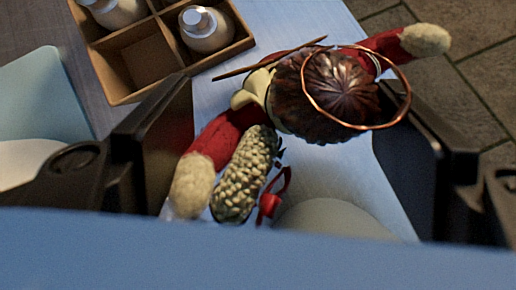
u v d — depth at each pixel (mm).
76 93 239
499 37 1031
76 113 230
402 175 72
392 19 1083
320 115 76
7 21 269
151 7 216
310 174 207
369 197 200
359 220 163
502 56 1008
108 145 70
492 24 1049
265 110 102
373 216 196
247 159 79
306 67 84
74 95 236
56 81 241
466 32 1046
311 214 175
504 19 1053
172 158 82
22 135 227
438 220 58
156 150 71
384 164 84
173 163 82
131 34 224
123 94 208
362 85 78
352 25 243
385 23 1080
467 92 976
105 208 57
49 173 54
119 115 231
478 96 972
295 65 86
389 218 195
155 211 70
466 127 940
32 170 204
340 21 245
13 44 260
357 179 204
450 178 55
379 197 199
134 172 64
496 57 1008
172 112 82
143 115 70
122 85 215
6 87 242
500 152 908
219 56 198
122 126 66
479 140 924
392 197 199
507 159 900
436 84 992
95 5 191
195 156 88
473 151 54
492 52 1015
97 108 235
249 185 77
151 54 244
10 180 189
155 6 222
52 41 258
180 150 88
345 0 1124
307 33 244
